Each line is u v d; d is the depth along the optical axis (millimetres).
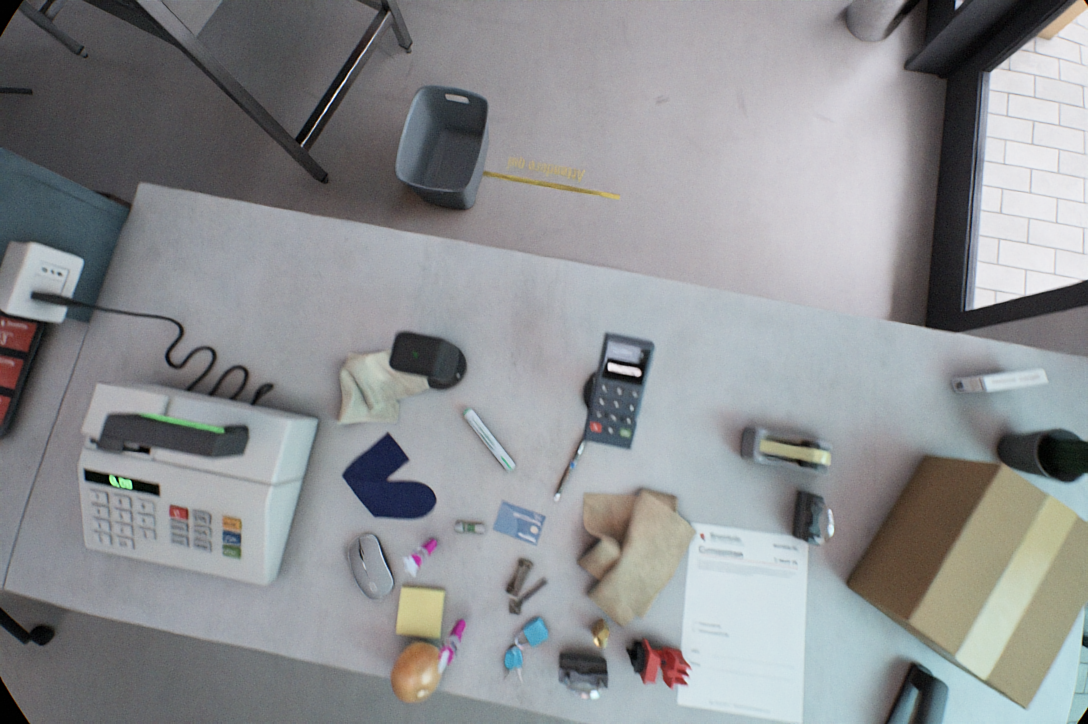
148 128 1735
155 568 795
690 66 1740
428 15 1789
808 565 779
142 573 794
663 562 757
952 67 1662
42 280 738
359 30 1784
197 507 729
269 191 1691
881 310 1591
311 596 784
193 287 868
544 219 1658
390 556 792
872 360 828
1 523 810
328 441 822
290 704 1438
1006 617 634
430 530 797
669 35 1760
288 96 1747
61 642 1475
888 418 813
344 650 771
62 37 1677
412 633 764
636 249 1637
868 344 833
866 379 823
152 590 790
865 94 1711
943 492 718
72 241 807
